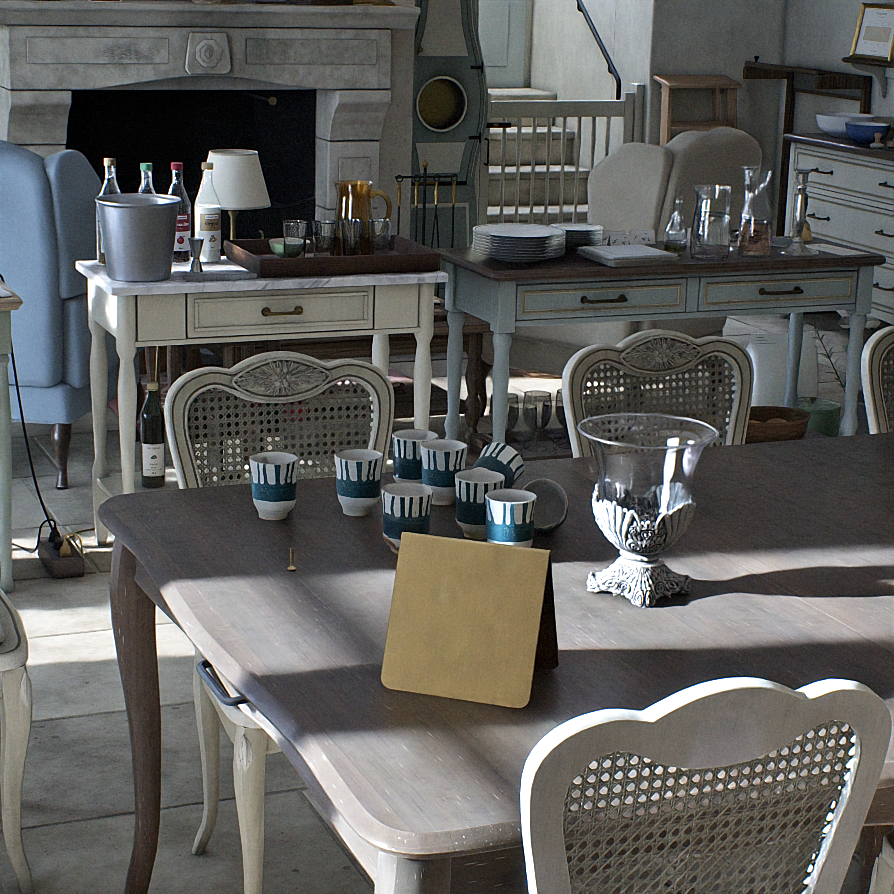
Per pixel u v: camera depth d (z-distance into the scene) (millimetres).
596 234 5771
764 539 3179
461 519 3123
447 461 3284
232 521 3193
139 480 5455
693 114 9785
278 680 2515
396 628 2505
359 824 2134
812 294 5837
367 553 3046
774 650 2674
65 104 7670
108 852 3686
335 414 3632
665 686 2532
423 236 8383
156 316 5081
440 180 9073
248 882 3271
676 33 9642
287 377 3574
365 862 2276
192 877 3598
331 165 8269
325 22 7965
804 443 3808
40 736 4208
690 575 2984
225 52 7853
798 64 9772
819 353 8478
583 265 5537
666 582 2872
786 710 2054
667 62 9661
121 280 5069
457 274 5728
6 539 5076
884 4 8814
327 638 2671
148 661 3329
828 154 8789
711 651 2663
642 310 5629
